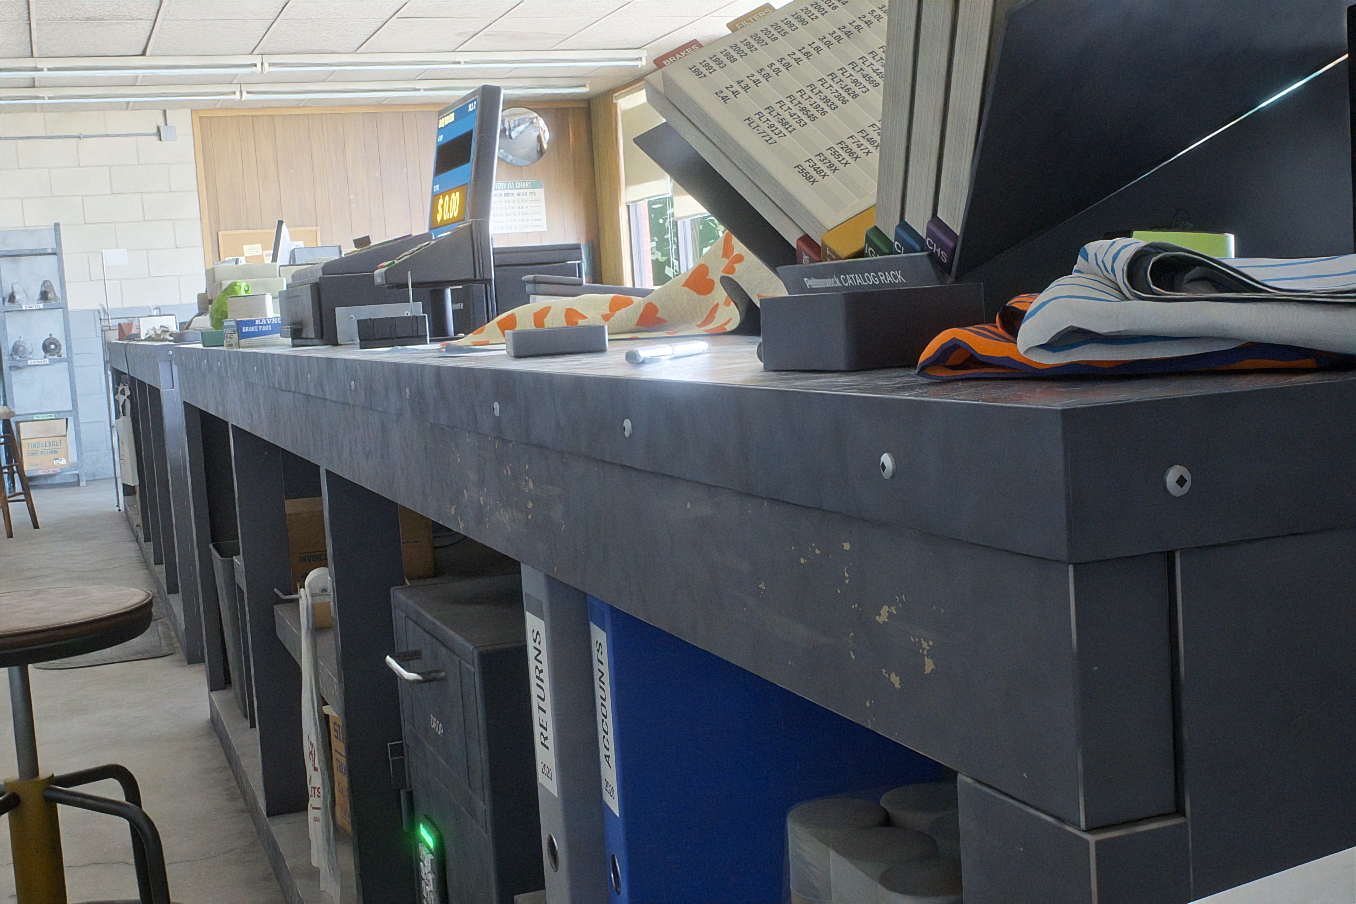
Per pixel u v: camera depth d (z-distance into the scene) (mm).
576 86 12049
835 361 816
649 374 929
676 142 1289
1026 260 991
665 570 905
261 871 3212
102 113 12053
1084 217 1003
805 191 1144
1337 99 1063
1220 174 1035
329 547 2093
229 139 12368
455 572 3463
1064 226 999
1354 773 577
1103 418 528
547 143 12931
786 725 1392
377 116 12734
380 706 2116
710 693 1370
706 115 1198
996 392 604
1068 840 554
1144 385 589
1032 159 913
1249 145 1041
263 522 3200
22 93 10676
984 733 598
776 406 729
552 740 1429
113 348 8736
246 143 12412
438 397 1376
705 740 1371
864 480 656
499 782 1630
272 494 3203
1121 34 867
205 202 12329
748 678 1379
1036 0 794
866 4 1251
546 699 1434
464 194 2840
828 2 1256
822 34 1235
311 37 9531
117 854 3377
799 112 1189
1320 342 581
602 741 1401
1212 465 544
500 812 1632
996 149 880
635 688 1350
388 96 11586
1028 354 629
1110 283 684
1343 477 563
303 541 3338
